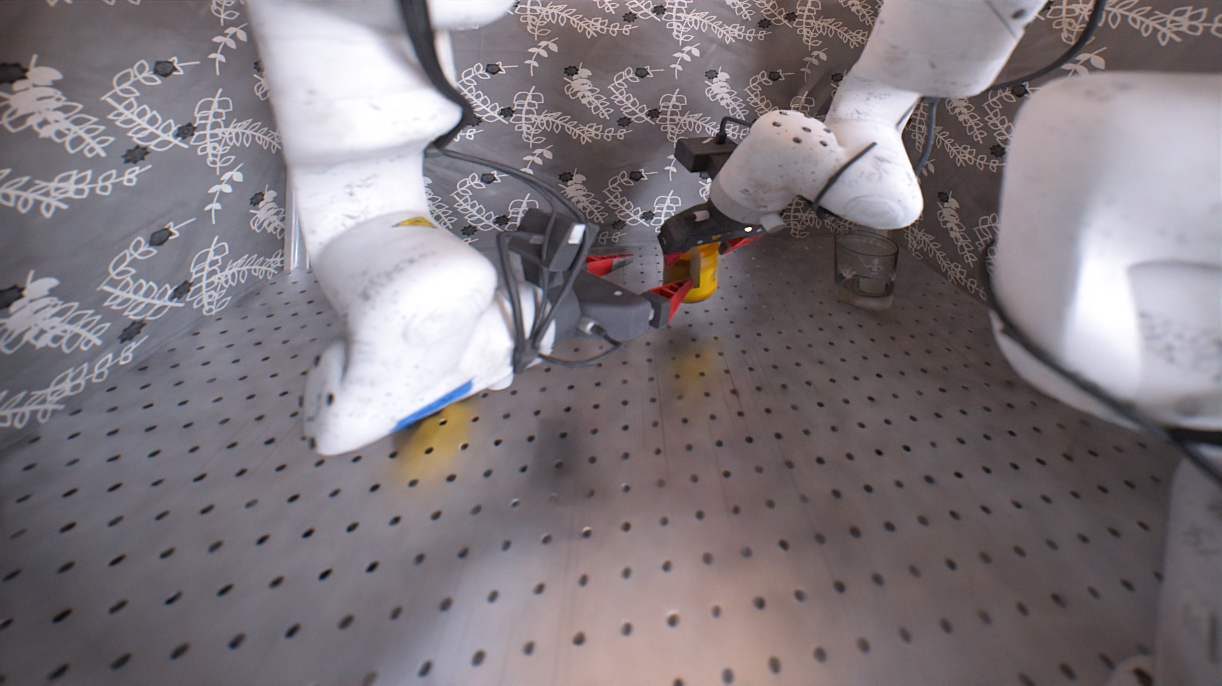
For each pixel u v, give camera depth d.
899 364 0.451
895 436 0.364
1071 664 0.228
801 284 0.606
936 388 0.419
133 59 0.401
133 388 0.388
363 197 0.301
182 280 0.458
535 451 0.340
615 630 0.236
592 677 0.218
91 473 0.311
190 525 0.280
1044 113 0.175
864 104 0.403
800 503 0.306
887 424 0.376
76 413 0.363
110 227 0.390
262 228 0.559
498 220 0.673
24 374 0.337
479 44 0.659
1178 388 0.154
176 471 0.315
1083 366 0.167
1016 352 0.190
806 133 0.354
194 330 0.469
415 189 0.331
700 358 0.450
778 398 0.401
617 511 0.297
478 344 0.286
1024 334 0.183
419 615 0.239
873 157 0.348
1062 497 0.317
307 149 0.215
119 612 0.236
